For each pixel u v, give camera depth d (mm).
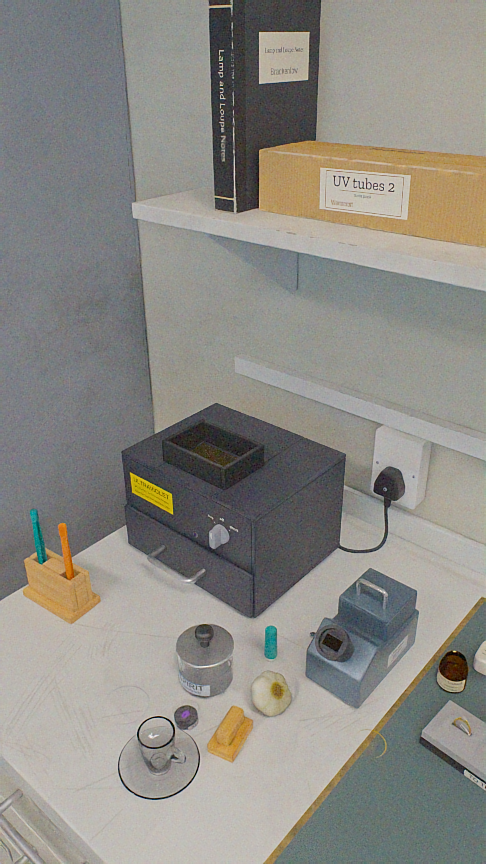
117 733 794
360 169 747
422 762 758
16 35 979
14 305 1109
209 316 1218
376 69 860
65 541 913
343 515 1151
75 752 773
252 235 793
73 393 1255
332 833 692
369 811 711
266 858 671
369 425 1075
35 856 761
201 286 1203
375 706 822
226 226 814
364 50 861
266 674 816
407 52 828
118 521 1451
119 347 1304
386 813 709
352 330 1029
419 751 770
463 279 648
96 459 1348
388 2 821
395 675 862
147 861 670
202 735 791
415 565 1040
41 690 848
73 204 1134
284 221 804
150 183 1191
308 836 689
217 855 674
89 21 1056
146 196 1210
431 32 802
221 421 1078
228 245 918
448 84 811
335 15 869
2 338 1111
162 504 984
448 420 979
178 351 1308
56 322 1180
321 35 890
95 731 797
